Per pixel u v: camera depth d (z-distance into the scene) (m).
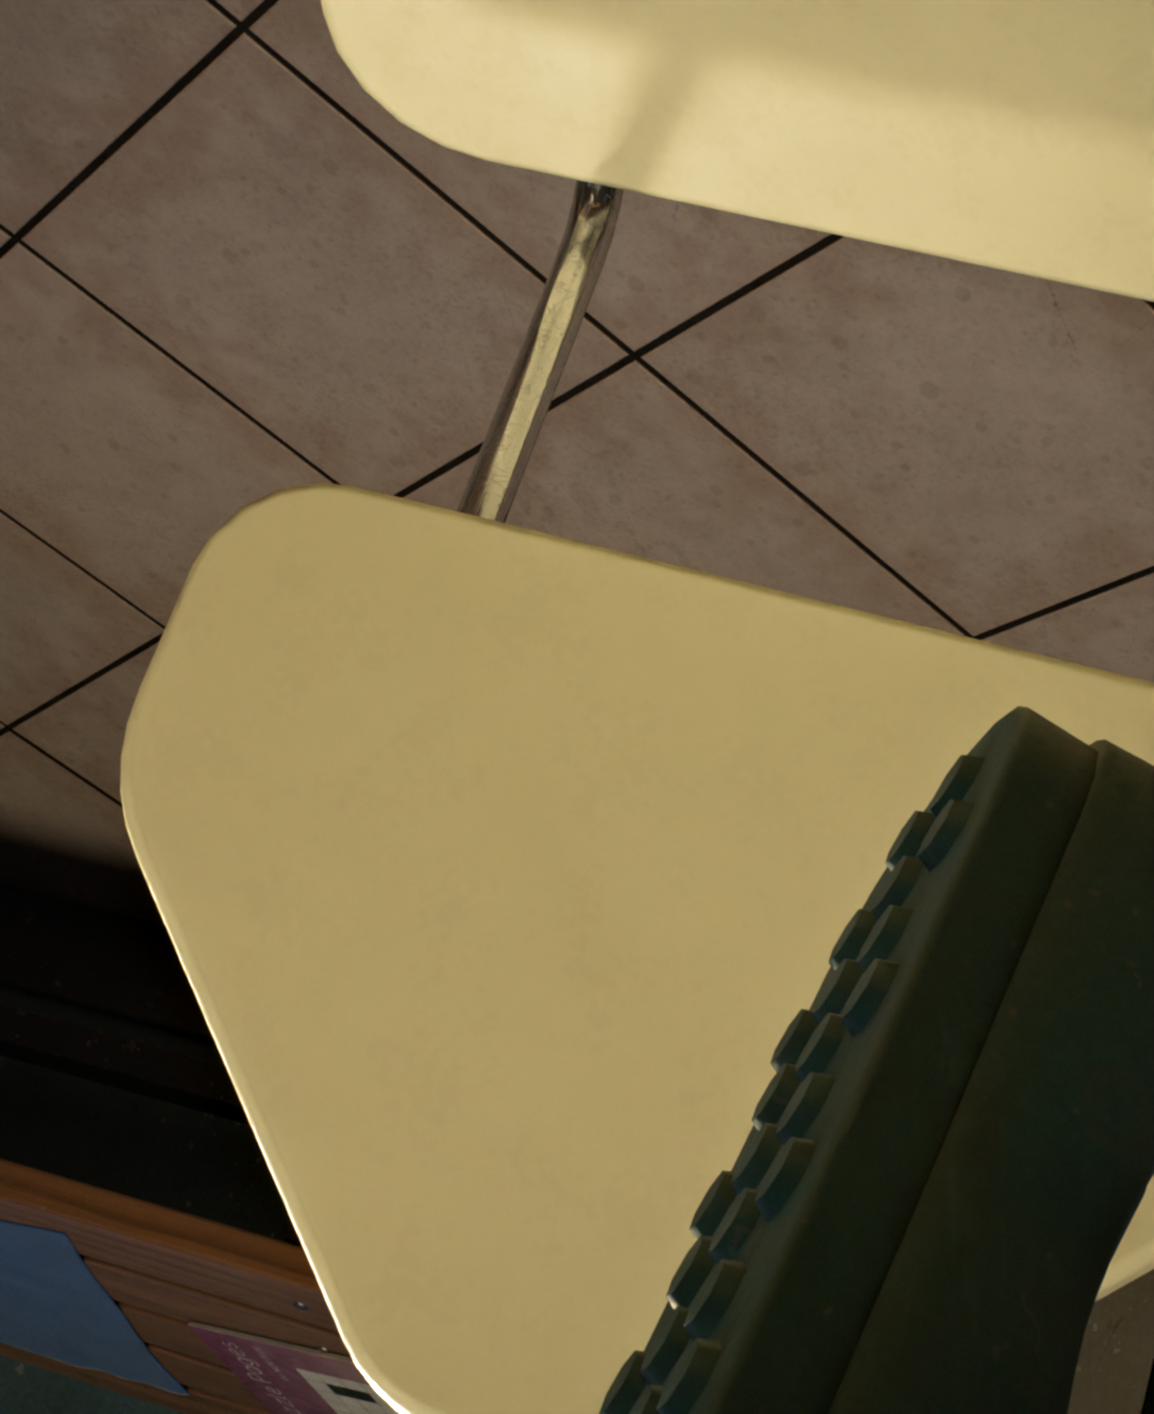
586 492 1.726
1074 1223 0.087
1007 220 0.766
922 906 0.096
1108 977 0.092
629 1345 0.674
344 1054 0.716
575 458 1.700
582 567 0.771
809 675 0.748
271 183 1.581
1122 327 1.435
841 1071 0.091
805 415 1.587
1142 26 0.693
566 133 0.800
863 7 0.720
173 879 0.743
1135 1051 0.091
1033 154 0.742
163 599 2.027
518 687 0.757
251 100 1.527
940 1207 0.085
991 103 0.732
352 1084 0.712
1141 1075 0.091
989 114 0.736
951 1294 0.083
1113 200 0.746
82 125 1.597
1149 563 1.589
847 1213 0.084
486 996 0.718
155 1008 2.476
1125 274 0.768
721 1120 0.696
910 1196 0.085
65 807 2.391
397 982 0.723
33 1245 1.942
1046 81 0.719
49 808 2.404
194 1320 1.960
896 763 0.734
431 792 0.746
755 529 1.696
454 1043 0.713
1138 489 1.538
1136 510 1.554
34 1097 2.451
